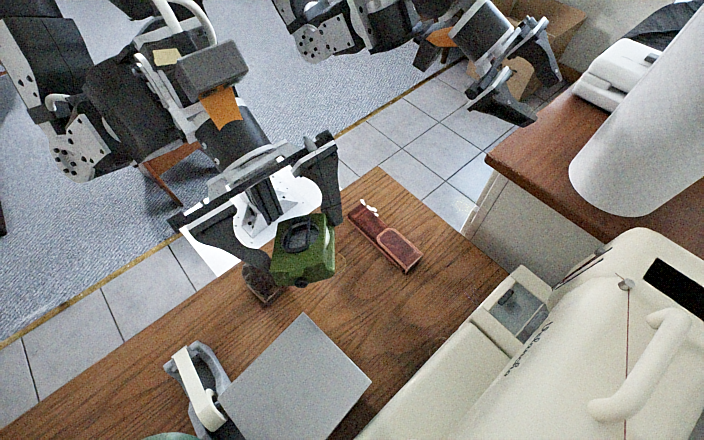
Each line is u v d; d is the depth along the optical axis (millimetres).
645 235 288
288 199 936
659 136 346
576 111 555
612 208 436
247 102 1979
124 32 2463
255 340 519
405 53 2215
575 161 472
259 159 291
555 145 514
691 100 311
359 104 1942
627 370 214
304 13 477
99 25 2530
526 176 482
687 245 415
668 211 443
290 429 332
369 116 1879
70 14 2638
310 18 486
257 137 286
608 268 278
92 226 1522
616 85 520
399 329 522
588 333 245
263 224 912
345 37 466
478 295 549
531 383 232
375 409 464
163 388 485
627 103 377
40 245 1474
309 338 379
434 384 404
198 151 1767
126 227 1514
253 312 543
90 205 1589
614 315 250
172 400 476
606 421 206
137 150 334
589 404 217
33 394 1147
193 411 429
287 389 351
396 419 385
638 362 209
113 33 2460
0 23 318
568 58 1941
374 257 592
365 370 491
